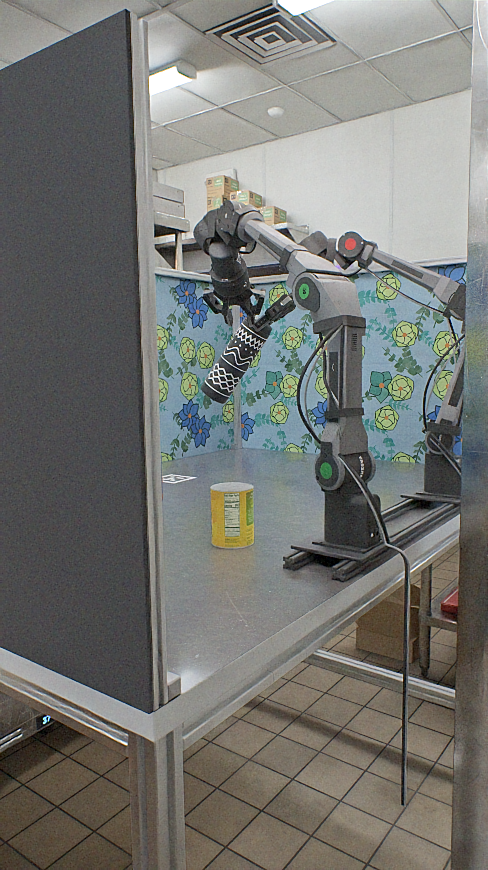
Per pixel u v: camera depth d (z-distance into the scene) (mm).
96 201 547
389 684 1993
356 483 995
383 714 2169
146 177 535
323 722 2126
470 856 1014
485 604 958
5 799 1770
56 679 666
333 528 992
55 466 620
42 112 577
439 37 3765
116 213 534
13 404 651
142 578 562
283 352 2158
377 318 1943
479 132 894
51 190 581
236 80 4327
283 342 2154
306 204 5379
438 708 2202
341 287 984
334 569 917
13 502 669
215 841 1606
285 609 814
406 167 4834
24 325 626
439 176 4693
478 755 989
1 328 649
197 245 6026
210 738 2044
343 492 979
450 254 4704
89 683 623
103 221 544
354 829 1641
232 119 5029
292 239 5496
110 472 572
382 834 1623
